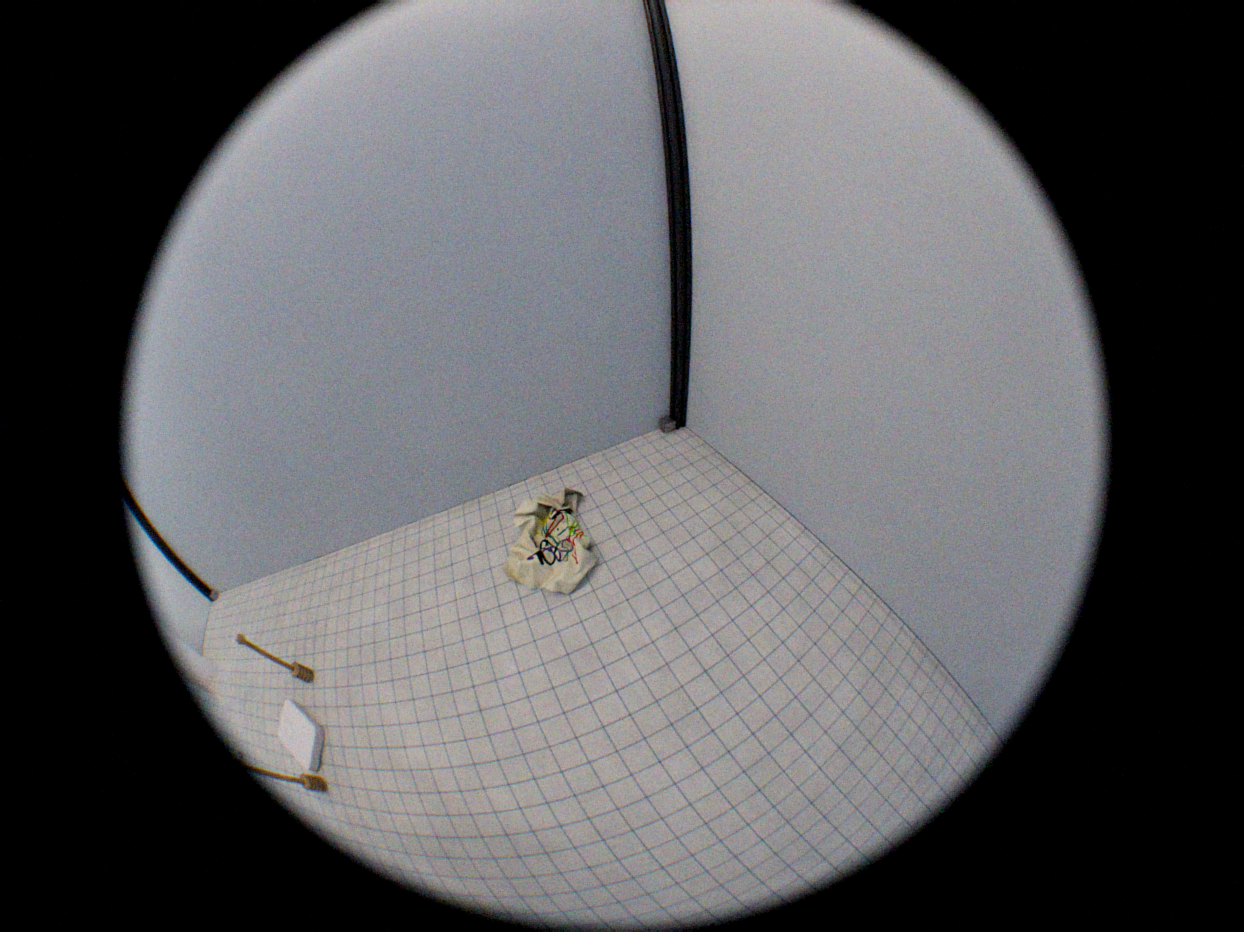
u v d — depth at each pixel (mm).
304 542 236
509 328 266
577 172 202
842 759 77
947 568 112
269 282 104
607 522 313
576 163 195
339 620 192
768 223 185
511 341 274
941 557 119
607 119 173
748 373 289
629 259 281
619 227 254
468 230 194
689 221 262
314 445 205
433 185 153
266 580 197
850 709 111
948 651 91
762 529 281
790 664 164
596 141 186
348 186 108
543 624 221
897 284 114
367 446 245
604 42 100
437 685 163
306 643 151
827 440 220
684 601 231
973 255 52
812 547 250
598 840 62
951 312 84
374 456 254
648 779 107
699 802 85
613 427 403
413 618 215
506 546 293
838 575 217
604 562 272
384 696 139
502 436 327
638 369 369
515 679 178
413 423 263
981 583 76
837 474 218
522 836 58
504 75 104
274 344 135
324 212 108
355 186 113
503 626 218
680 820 73
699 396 386
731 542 274
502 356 278
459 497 341
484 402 295
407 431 264
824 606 196
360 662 160
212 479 111
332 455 223
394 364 223
